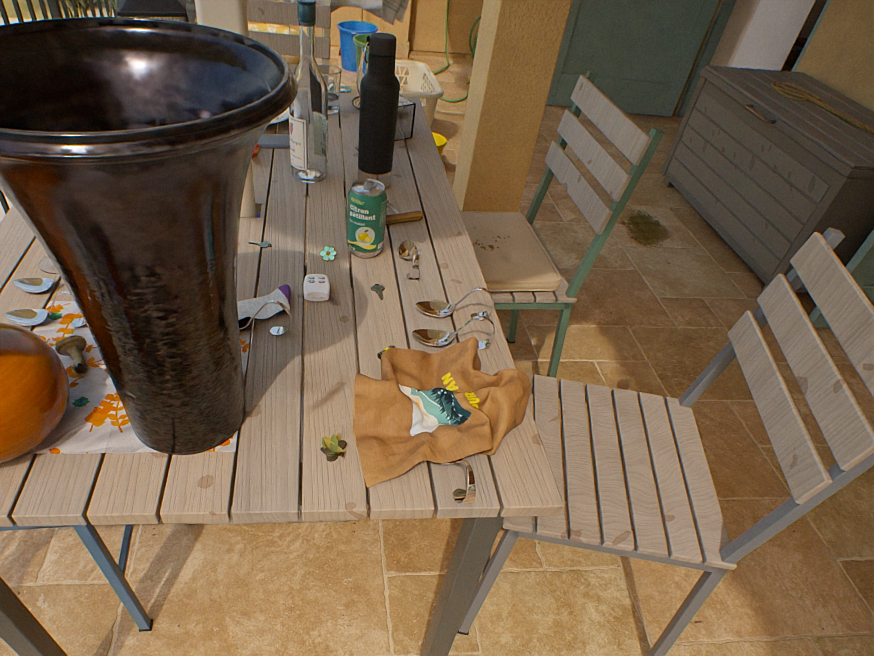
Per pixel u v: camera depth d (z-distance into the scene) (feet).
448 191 3.932
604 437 3.764
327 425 2.371
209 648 4.150
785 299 3.189
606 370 6.621
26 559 4.514
